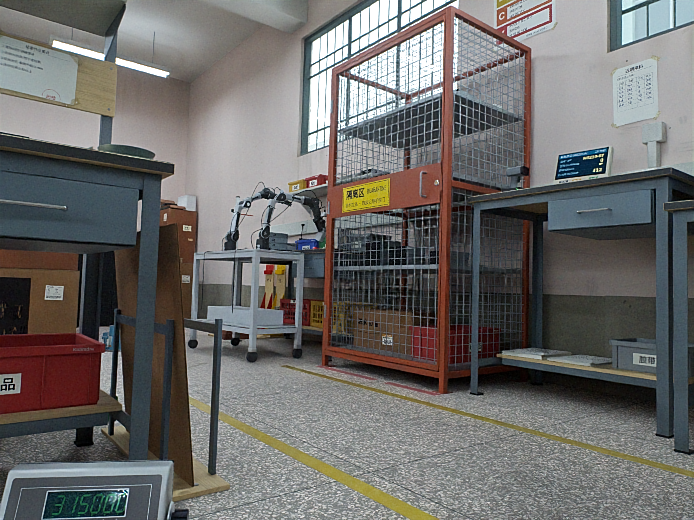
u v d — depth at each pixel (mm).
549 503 1205
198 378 2655
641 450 1643
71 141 6522
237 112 6179
